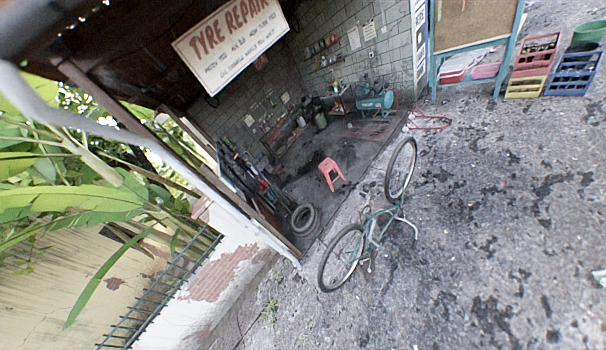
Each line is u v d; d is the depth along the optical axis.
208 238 2.761
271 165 4.914
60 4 0.382
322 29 3.167
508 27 1.566
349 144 3.289
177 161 1.065
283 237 1.962
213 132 3.818
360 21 2.536
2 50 0.345
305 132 4.997
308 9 3.097
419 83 2.803
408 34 2.171
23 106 0.400
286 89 4.591
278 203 3.432
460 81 2.281
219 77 1.136
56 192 1.286
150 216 2.499
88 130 0.582
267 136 4.227
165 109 2.062
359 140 3.180
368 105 3.080
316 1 2.865
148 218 2.694
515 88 1.817
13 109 1.213
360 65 3.066
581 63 1.517
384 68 2.750
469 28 1.796
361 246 1.446
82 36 0.783
